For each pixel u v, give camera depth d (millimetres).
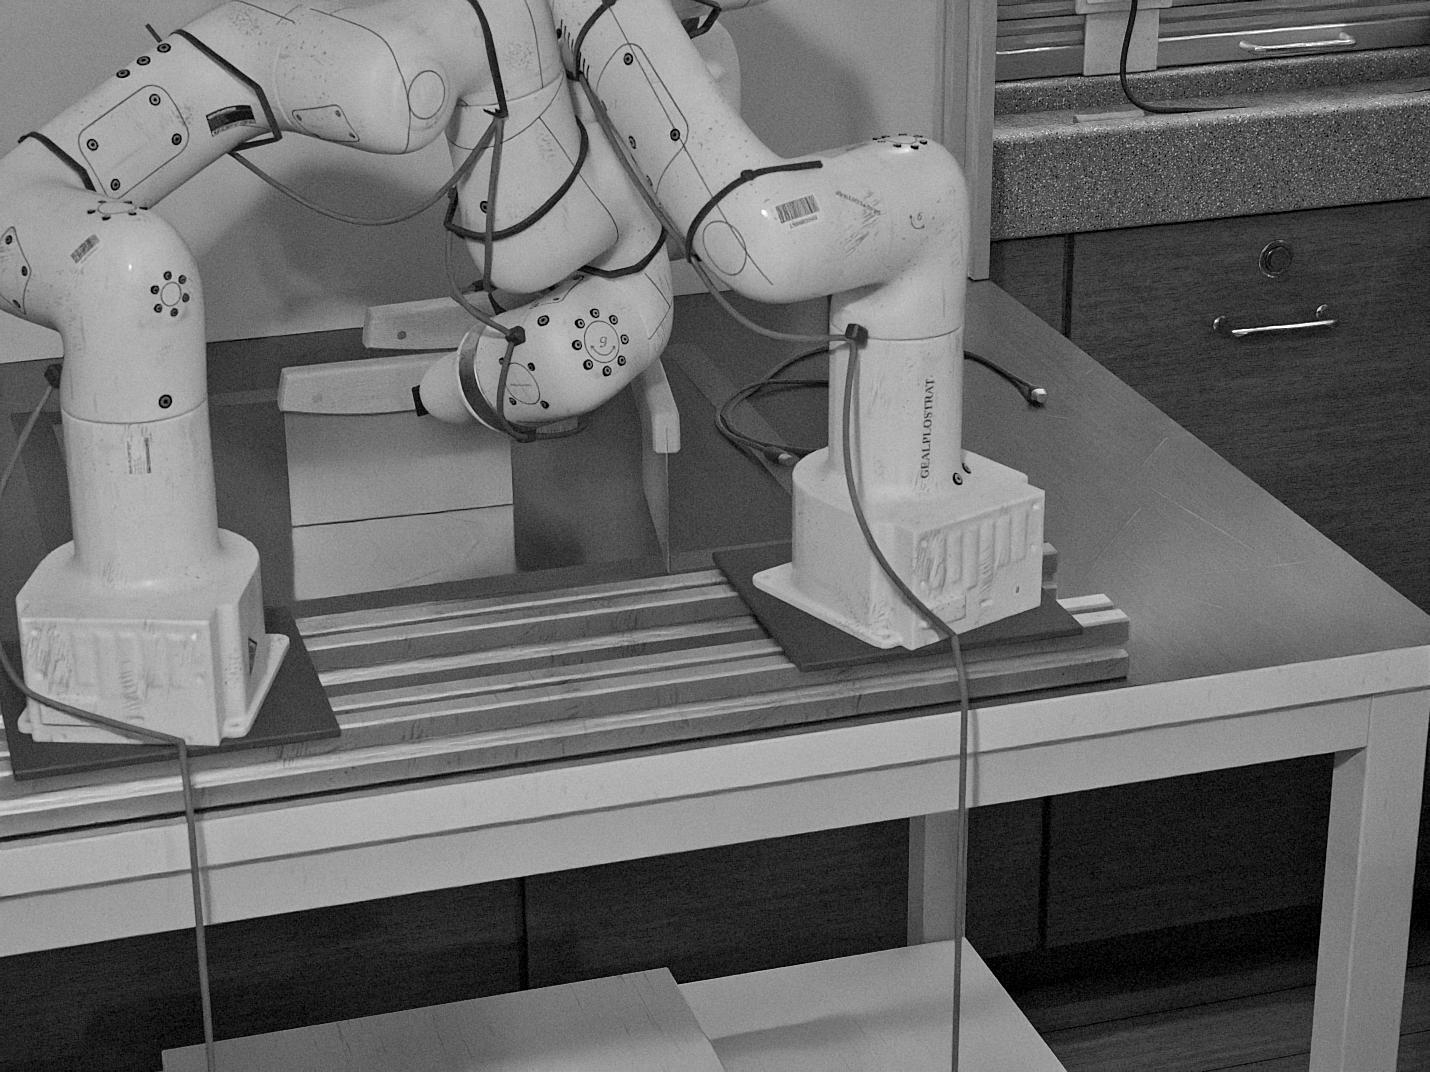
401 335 2122
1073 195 2738
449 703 1685
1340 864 1931
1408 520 3005
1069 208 2742
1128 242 2790
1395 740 1879
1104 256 2788
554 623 1798
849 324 1707
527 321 1835
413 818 1680
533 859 1725
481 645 1789
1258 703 1824
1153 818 3046
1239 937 3201
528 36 1723
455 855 1708
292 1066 2383
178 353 1594
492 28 1705
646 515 2053
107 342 1574
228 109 1729
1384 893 1922
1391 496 2987
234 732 1631
